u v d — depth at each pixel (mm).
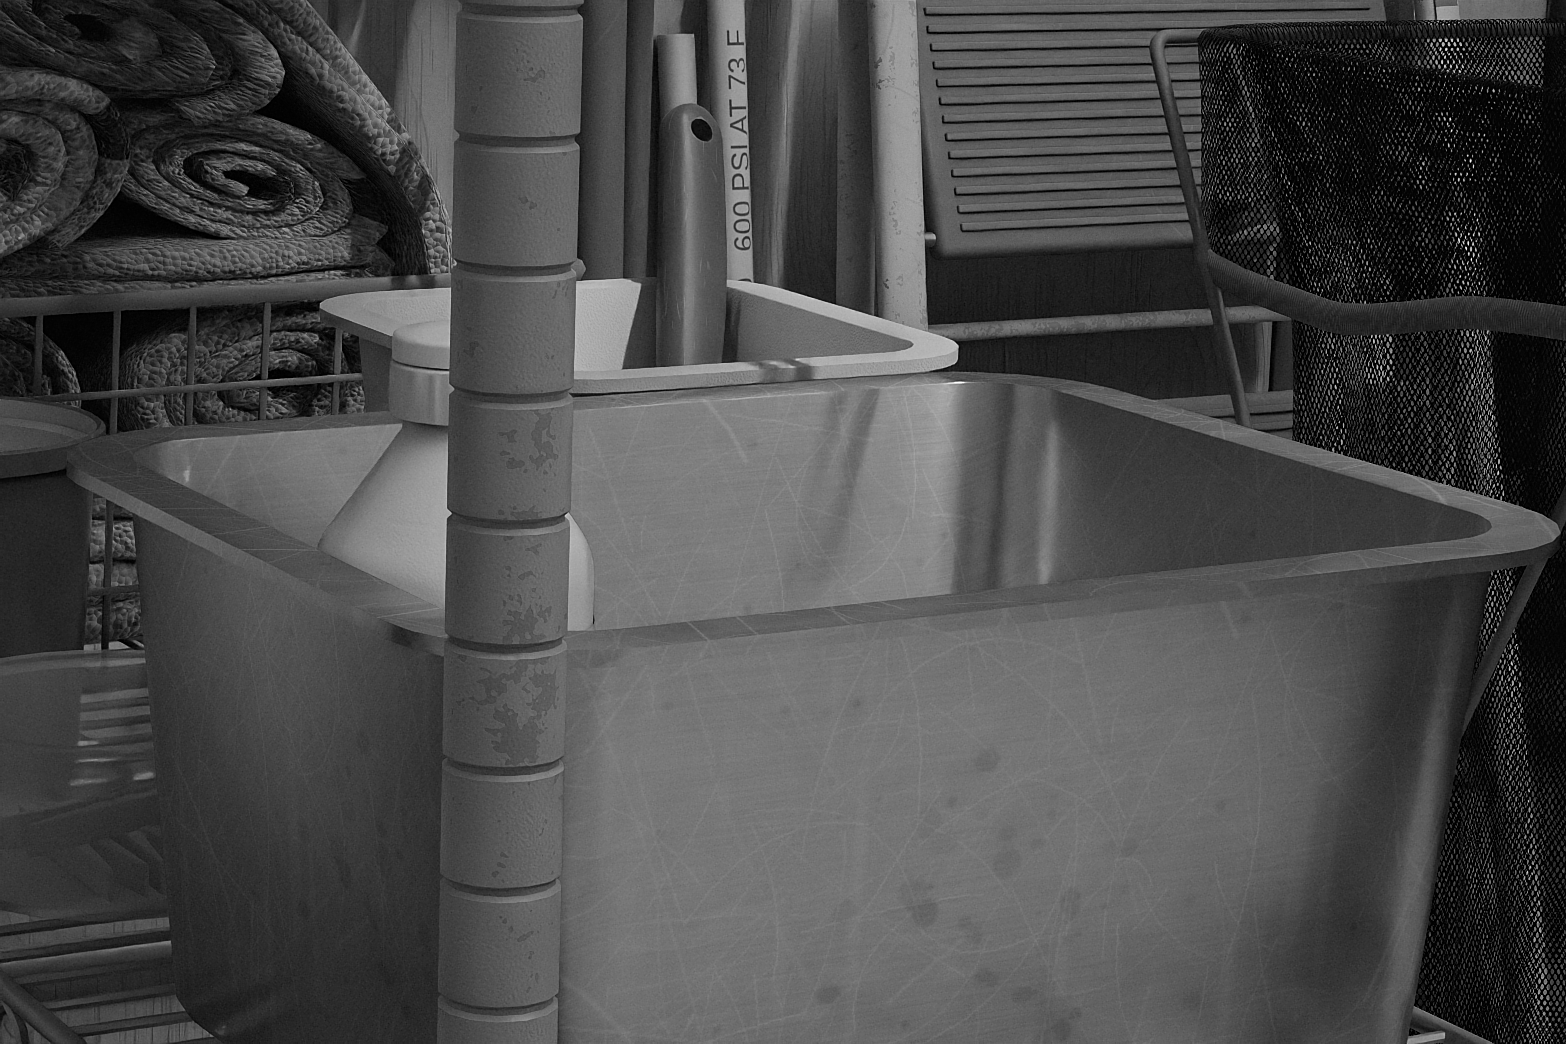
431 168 2260
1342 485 1082
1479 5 2617
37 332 1355
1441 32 2160
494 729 813
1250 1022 1009
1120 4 2361
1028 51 2322
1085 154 2328
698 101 2338
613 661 864
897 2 2247
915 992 950
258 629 983
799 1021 935
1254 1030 1011
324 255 1446
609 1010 906
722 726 901
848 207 2289
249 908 1014
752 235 2374
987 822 948
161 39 1404
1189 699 971
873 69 2249
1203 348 2559
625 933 902
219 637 1005
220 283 1423
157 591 1036
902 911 942
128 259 1408
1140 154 2347
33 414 1319
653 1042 914
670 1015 915
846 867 930
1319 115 1982
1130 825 971
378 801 936
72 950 1129
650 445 1147
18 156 1381
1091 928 974
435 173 2262
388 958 945
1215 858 989
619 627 1149
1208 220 2085
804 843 922
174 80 1399
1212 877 990
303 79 1429
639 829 897
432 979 925
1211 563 1130
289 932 994
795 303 1333
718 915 914
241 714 1000
